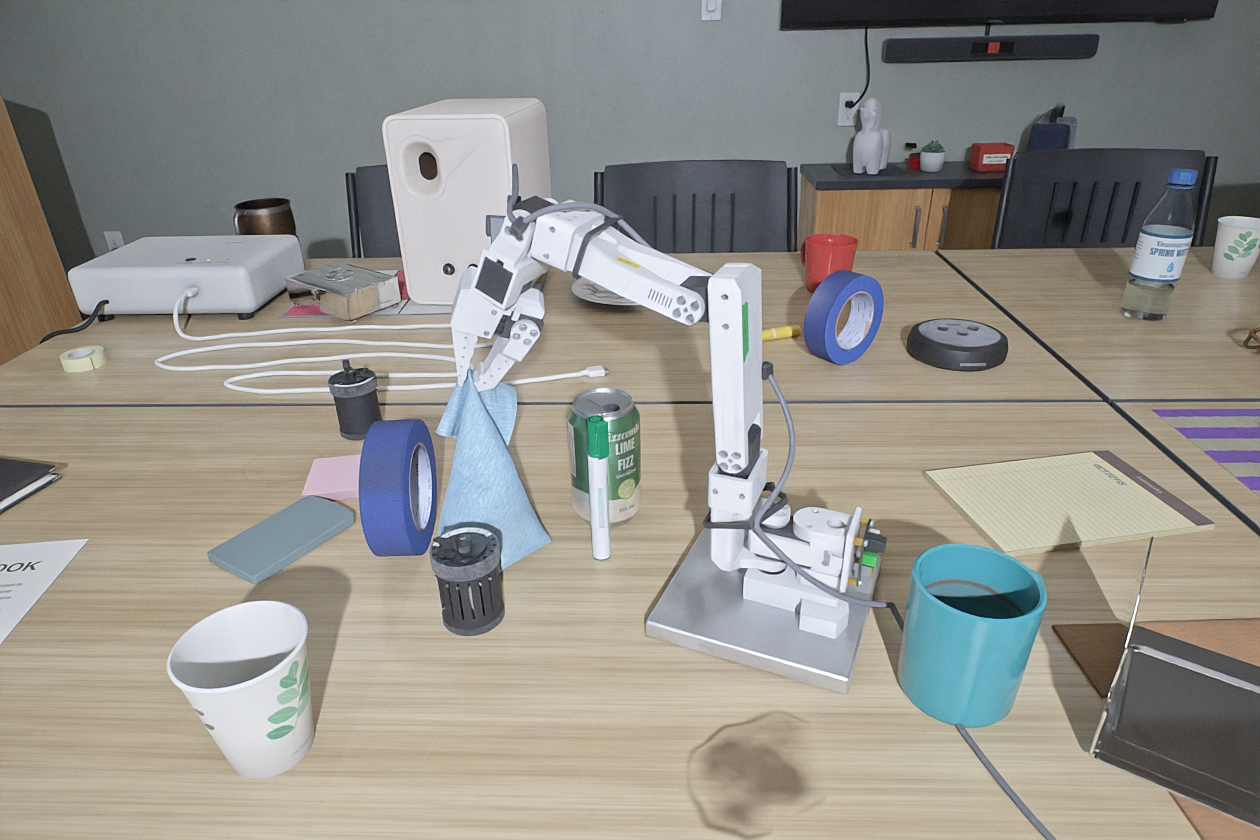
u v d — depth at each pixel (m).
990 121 2.894
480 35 2.829
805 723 0.536
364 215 1.877
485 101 1.348
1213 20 2.715
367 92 2.934
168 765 0.519
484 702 0.560
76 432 0.951
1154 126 2.879
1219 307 1.235
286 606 0.519
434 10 2.798
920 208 2.689
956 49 2.705
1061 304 1.265
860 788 0.491
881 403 0.966
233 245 1.367
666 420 0.940
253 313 1.326
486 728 0.539
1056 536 0.705
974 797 0.483
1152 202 1.822
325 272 1.328
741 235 1.847
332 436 0.925
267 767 0.503
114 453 0.902
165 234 3.216
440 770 0.510
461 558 0.594
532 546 0.696
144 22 2.852
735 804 0.482
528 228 0.553
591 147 2.993
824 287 1.027
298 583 0.684
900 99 2.872
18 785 0.507
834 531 0.580
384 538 0.659
